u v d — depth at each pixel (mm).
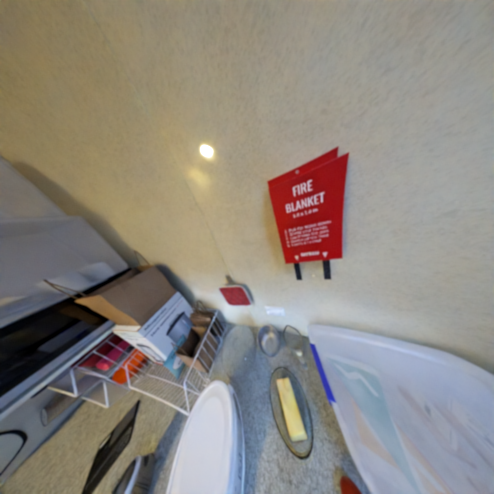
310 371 571
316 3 242
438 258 349
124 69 351
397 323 475
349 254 396
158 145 406
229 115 316
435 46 236
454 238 325
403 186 297
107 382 905
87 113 432
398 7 232
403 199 306
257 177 360
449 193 293
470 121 256
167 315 723
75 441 757
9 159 632
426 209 308
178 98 336
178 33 296
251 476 471
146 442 621
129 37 325
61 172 593
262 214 412
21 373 557
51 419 787
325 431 476
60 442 788
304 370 578
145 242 702
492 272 345
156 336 664
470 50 235
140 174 481
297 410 477
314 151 300
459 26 231
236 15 265
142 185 504
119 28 325
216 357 741
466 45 234
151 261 790
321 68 257
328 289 488
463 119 255
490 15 228
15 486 751
